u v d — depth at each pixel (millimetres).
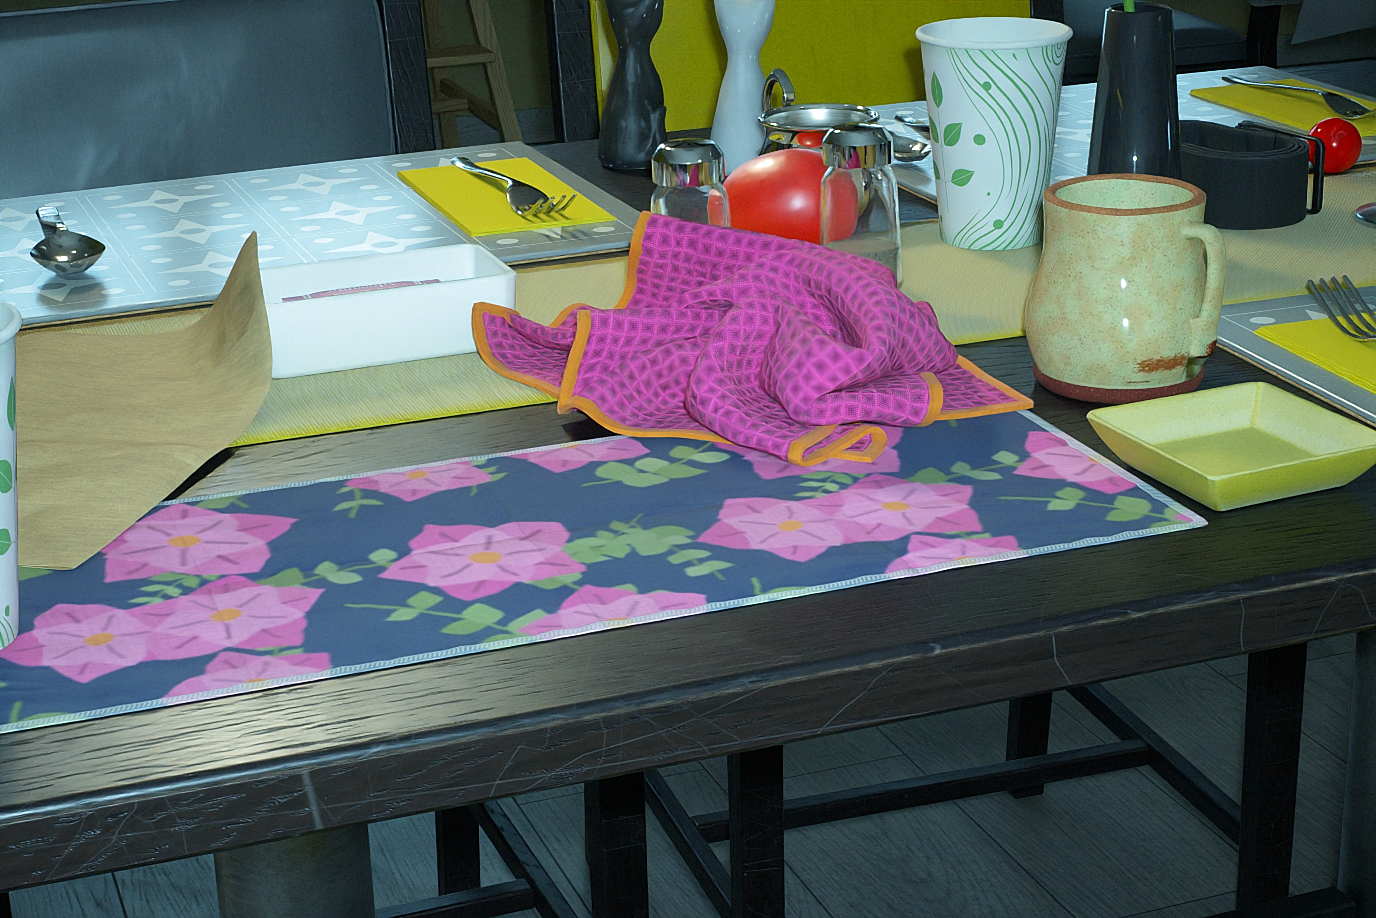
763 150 1318
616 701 761
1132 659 824
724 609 825
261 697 769
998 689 808
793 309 977
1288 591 838
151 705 763
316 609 833
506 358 1084
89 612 836
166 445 981
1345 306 1128
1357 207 1320
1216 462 932
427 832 2256
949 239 1265
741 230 1125
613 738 763
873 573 848
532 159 1474
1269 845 1832
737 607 826
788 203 1226
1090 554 862
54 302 1200
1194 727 2414
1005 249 1253
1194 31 3531
